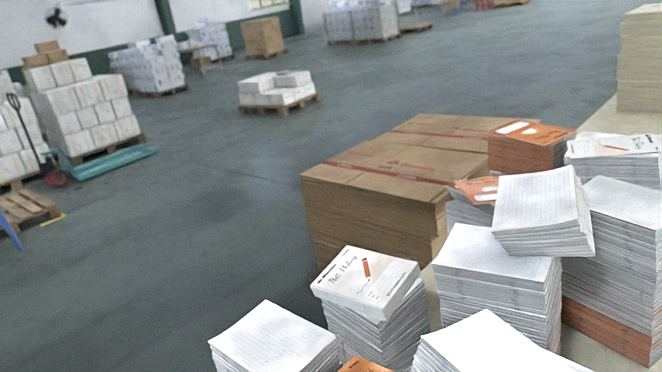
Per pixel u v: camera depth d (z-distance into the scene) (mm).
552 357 833
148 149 6798
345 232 2620
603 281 1209
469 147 2696
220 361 1074
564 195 1068
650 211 1105
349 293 1218
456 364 806
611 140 1507
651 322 1132
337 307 1288
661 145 1389
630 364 1205
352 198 2465
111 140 7139
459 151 2634
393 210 2308
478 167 2414
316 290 1286
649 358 1172
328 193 2576
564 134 1630
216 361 1090
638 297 1139
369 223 2453
